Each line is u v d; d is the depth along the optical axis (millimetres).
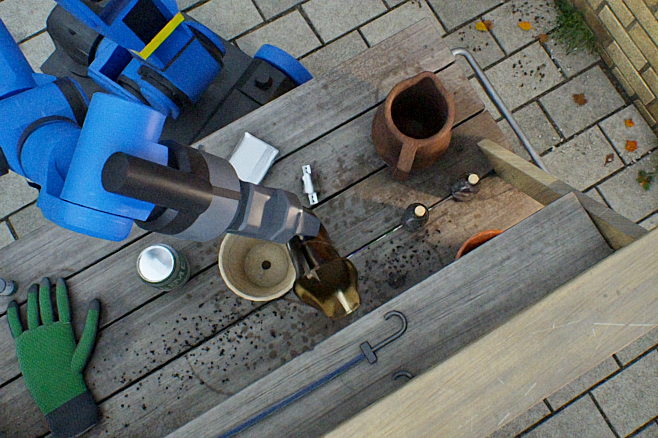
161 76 1545
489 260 971
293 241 789
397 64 1299
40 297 1168
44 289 1174
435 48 1308
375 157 1259
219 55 1605
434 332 947
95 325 1165
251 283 1187
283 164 1252
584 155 2218
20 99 813
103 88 2049
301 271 798
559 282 966
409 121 1265
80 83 2050
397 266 1216
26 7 2283
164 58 1513
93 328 1164
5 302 1186
